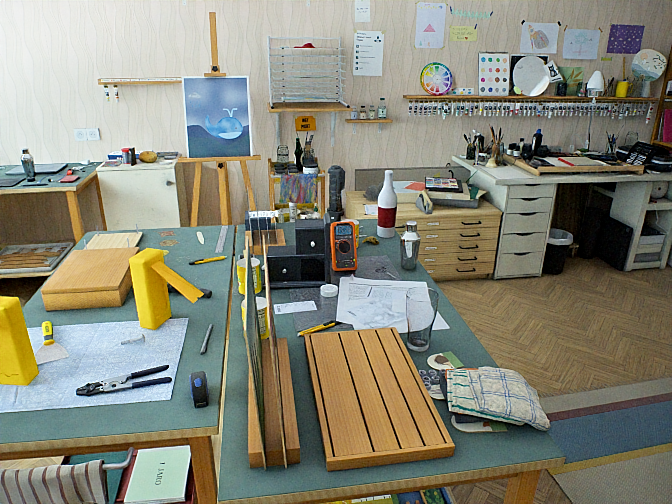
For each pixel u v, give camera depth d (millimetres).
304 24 3324
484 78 3598
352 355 1276
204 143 3036
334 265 1774
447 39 3505
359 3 3326
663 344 2722
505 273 3461
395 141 3734
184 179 3597
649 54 3725
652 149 3460
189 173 3586
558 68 3707
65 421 1075
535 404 1085
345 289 1673
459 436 1050
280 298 1615
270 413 1055
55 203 3515
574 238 4203
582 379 2437
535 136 3607
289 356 1317
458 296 3245
